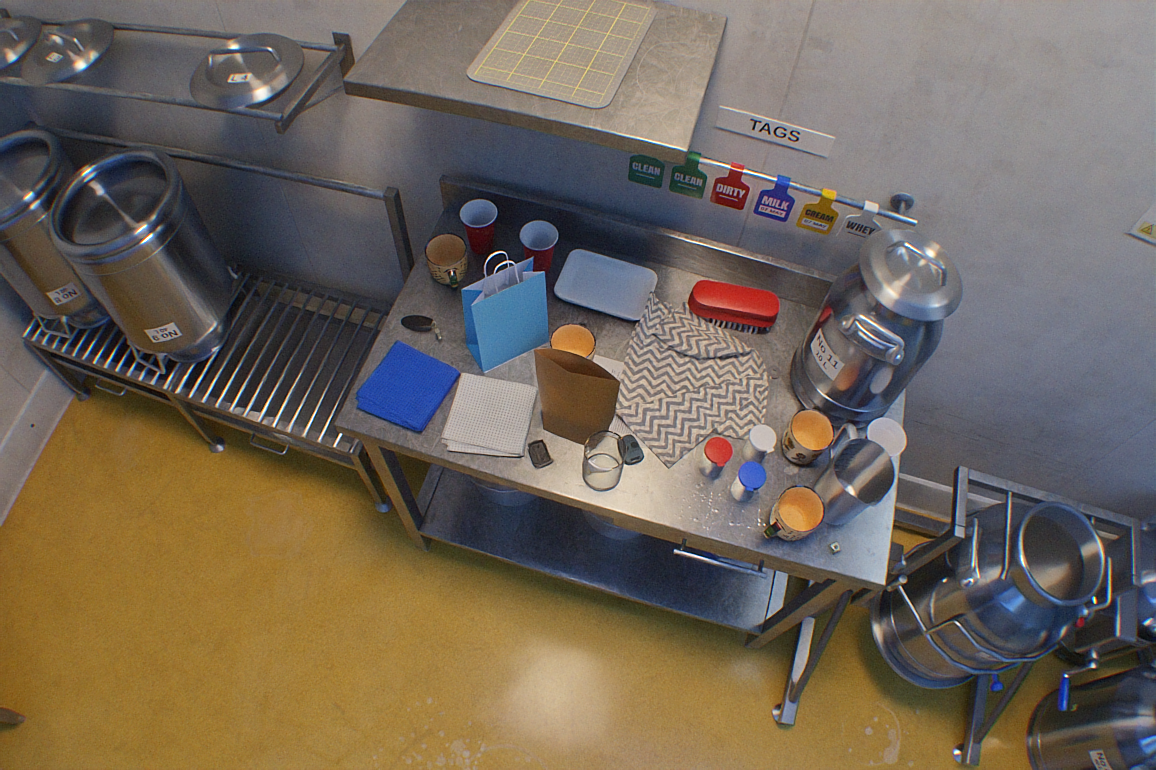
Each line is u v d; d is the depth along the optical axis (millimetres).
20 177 1651
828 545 1328
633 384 1473
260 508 2259
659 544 2004
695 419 1422
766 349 1529
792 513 1350
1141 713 1514
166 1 1402
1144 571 1701
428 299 1563
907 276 1161
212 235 2216
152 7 1425
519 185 1642
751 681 2054
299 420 2146
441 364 1475
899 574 1627
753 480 1303
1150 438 1645
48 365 2291
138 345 1839
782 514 1349
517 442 1395
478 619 2124
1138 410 1576
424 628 2105
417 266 1605
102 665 1983
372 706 1988
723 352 1485
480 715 1991
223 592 2123
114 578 2119
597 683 2045
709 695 2034
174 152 1766
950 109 1129
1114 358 1466
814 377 1383
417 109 1521
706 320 1541
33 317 2165
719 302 1489
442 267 1509
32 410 2242
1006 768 1911
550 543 1997
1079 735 1692
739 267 1553
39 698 1912
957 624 1456
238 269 2204
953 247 1387
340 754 1917
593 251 1638
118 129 1857
